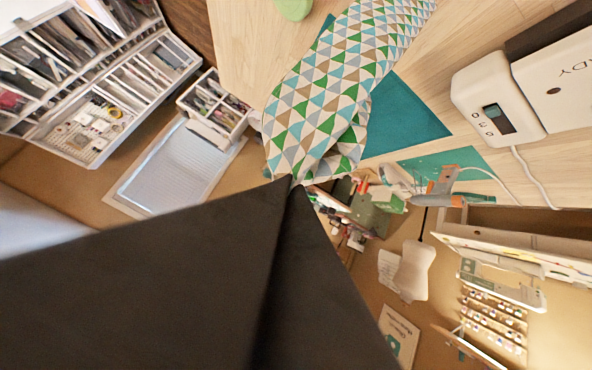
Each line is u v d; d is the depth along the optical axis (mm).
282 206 51
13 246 853
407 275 1365
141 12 1307
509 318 900
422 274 1306
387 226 2153
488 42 169
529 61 133
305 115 97
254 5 268
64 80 1031
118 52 1278
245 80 484
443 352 1076
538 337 796
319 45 112
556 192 274
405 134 360
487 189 365
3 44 722
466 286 1162
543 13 132
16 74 934
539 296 742
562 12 121
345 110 85
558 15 123
